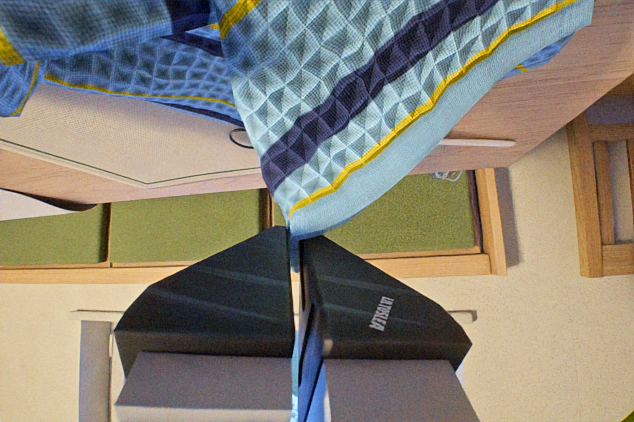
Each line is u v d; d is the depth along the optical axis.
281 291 0.056
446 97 0.088
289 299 0.054
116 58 0.109
